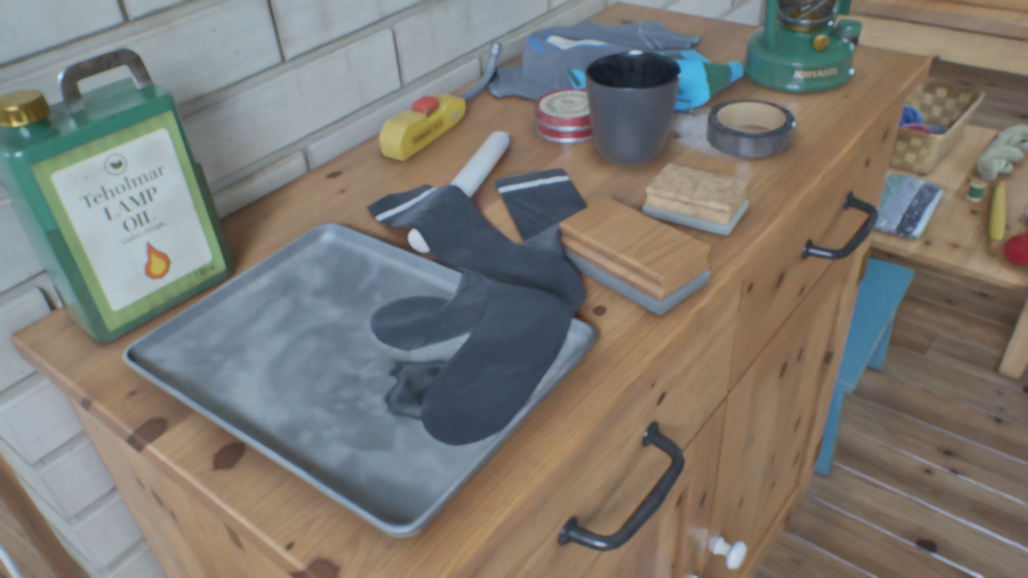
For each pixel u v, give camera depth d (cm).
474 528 44.6
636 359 54.5
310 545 44.4
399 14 82.0
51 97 57.9
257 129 72.6
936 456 146.5
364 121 82.4
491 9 91.8
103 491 73.0
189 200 59.7
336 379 54.4
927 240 166.9
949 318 175.5
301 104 75.5
